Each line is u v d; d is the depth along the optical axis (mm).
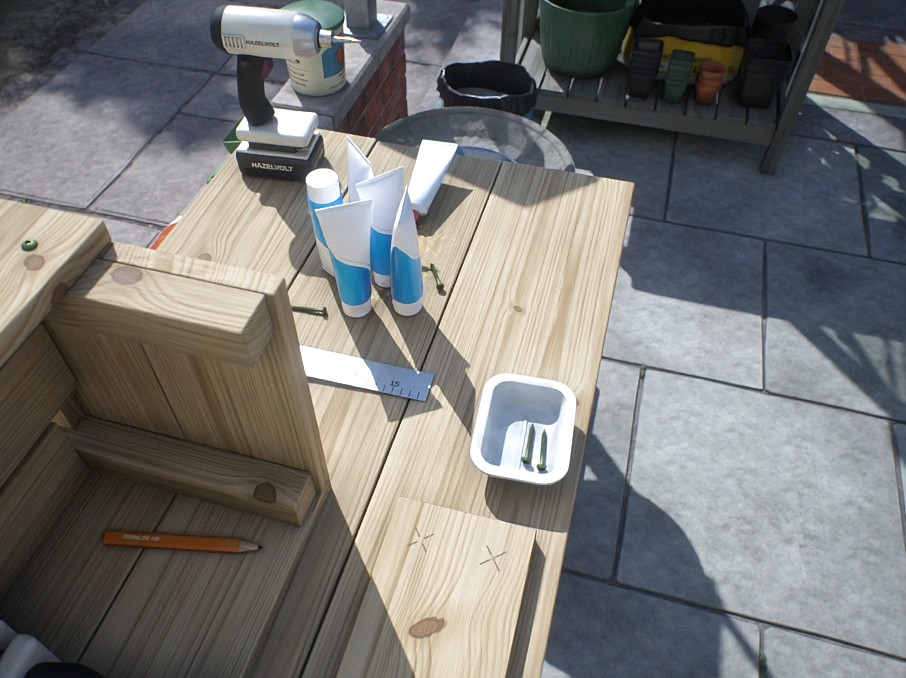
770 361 1945
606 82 2500
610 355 1954
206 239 1010
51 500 695
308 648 659
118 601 664
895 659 1459
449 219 1042
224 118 2846
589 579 1560
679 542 1610
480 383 853
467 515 722
